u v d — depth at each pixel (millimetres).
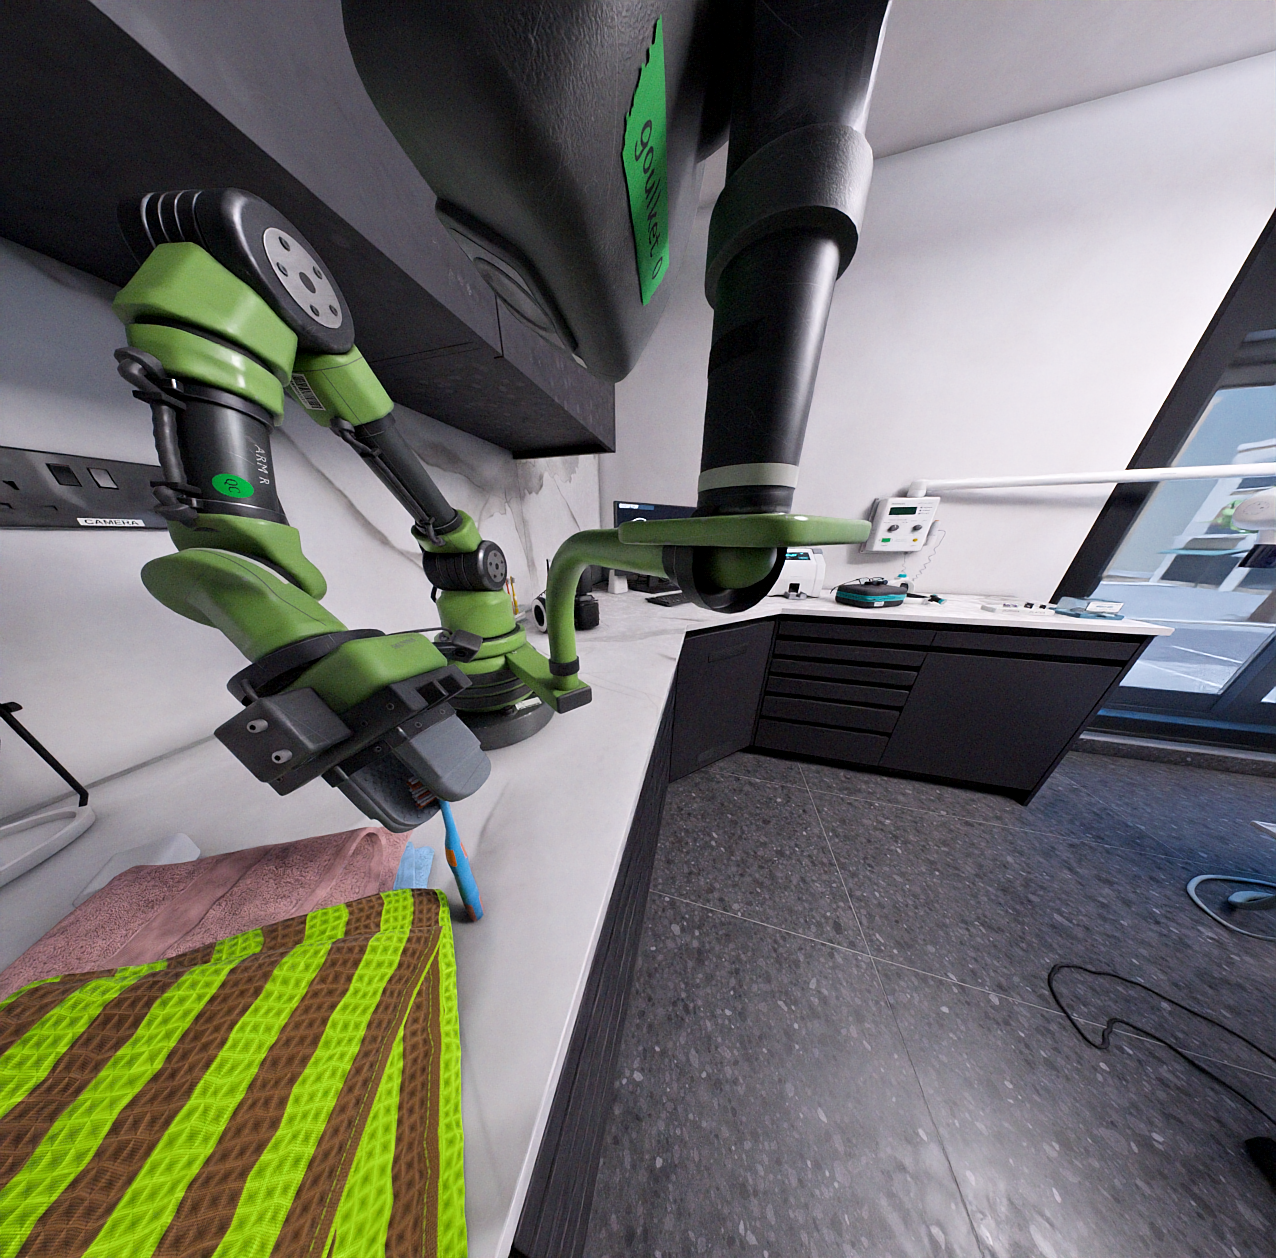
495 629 393
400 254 285
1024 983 771
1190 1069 646
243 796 335
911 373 1242
